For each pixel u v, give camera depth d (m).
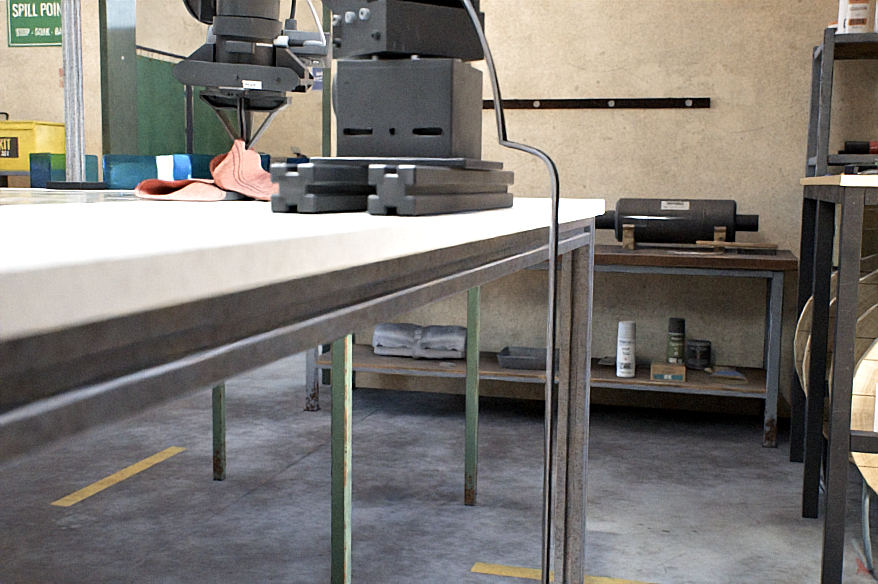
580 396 1.318
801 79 3.889
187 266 0.333
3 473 3.135
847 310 2.180
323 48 1.030
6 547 2.516
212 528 2.666
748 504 2.931
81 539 2.576
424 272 0.645
